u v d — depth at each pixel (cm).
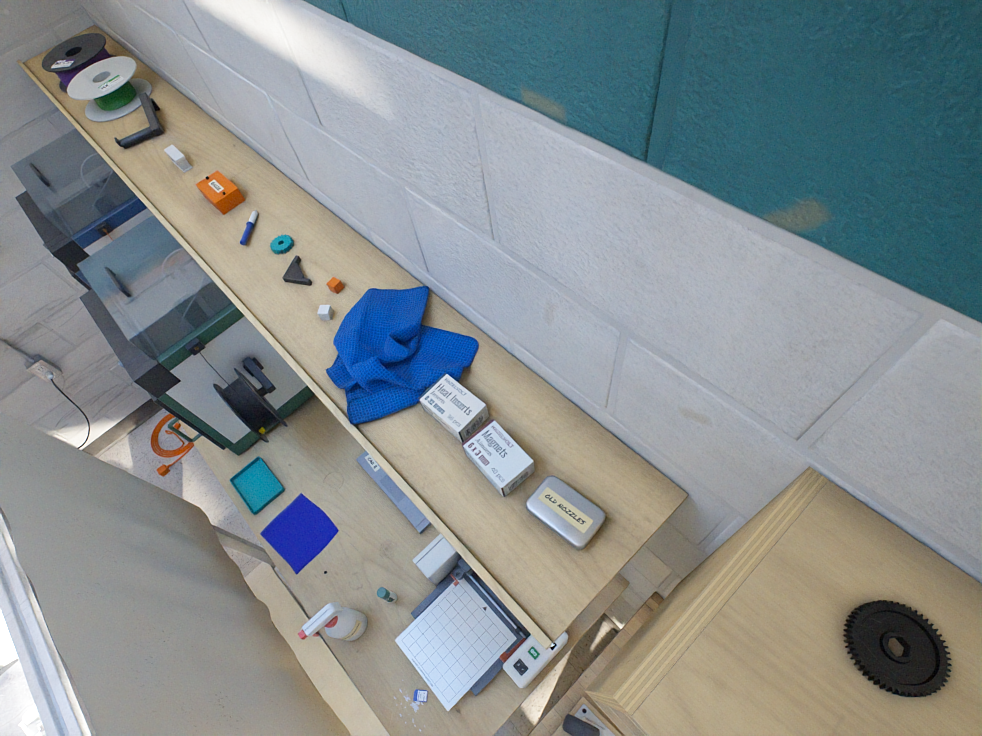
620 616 176.2
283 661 135.2
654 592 117.0
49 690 71.3
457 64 47.4
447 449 79.3
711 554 76.5
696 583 57.0
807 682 39.6
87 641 79.4
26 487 97.0
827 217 31.0
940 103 23.6
